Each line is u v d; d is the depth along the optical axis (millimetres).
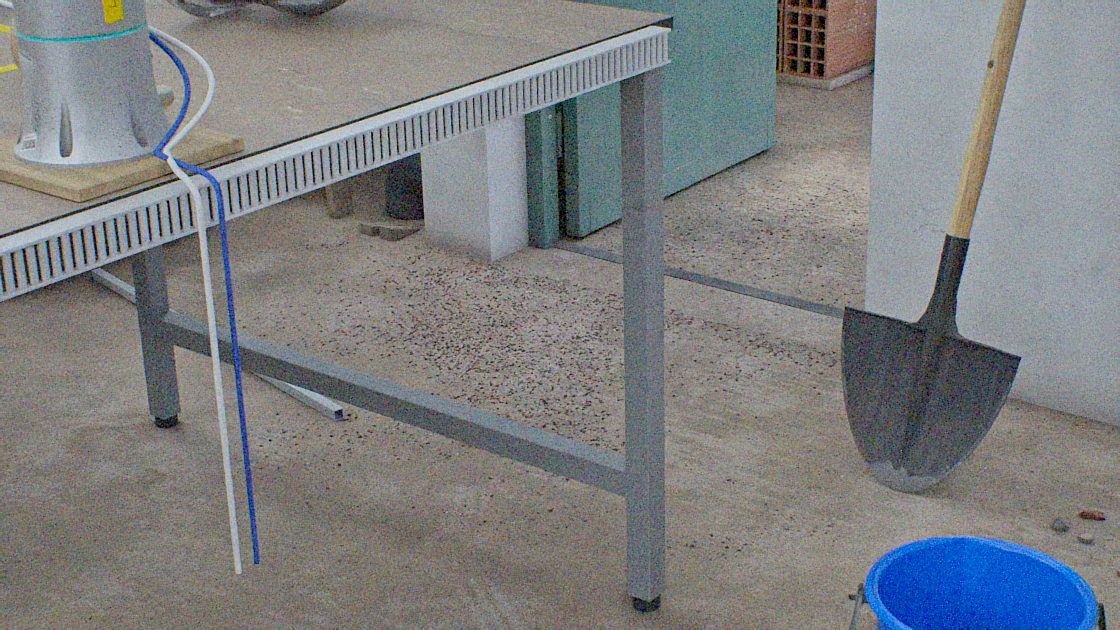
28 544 2864
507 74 2074
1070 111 3036
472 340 3599
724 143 4557
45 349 3617
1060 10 2992
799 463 3060
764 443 3135
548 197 4057
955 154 3201
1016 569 2238
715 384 3373
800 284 3846
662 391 2516
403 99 1970
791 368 3433
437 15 2362
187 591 2715
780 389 3345
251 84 2050
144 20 1734
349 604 2668
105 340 3653
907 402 2968
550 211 4074
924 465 2935
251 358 3023
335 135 1856
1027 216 3149
